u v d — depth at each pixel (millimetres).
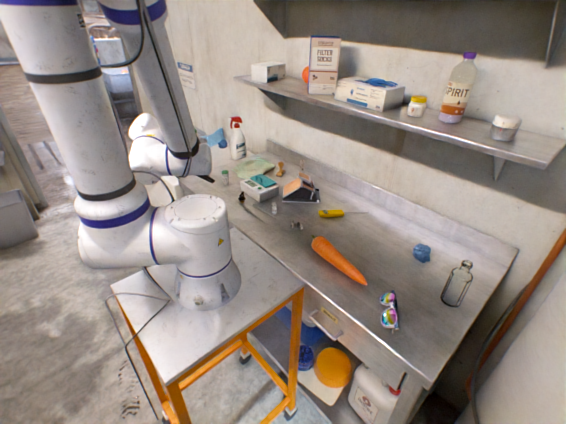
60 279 2130
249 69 1748
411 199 1266
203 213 764
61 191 3131
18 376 1569
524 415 737
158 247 745
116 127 640
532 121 881
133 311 846
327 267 1038
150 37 543
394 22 1067
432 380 726
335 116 1407
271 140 1821
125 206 688
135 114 5340
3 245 2358
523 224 992
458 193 1113
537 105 860
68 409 1448
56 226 2636
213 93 2134
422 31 1012
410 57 1069
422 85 1073
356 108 1052
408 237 1192
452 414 1477
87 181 636
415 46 1044
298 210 1331
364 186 1409
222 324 820
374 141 1300
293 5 1361
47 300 1976
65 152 602
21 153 2569
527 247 1007
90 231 700
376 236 1191
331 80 1189
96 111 580
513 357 818
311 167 1632
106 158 628
